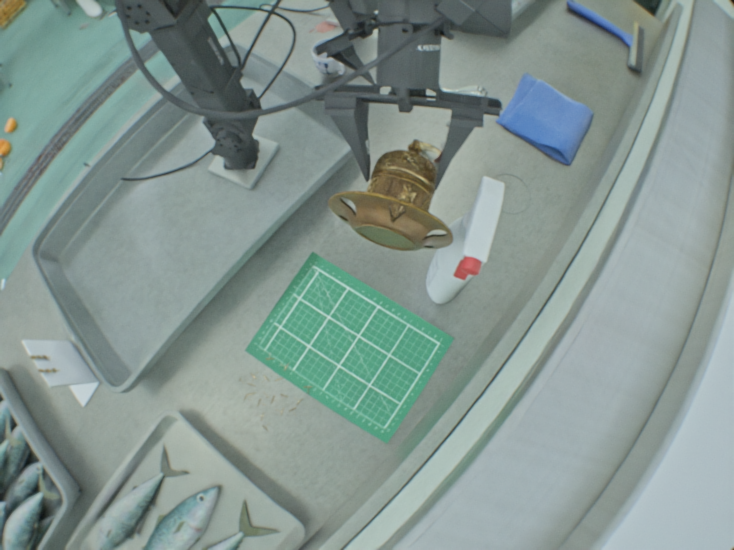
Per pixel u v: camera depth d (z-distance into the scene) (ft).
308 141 2.200
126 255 2.060
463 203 2.090
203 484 1.738
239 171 2.120
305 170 2.153
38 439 1.673
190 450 1.783
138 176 2.189
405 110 1.136
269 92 2.299
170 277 2.020
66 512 1.474
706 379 0.306
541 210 2.075
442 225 1.188
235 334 1.944
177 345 1.933
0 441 1.616
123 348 1.926
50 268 1.930
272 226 1.830
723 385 0.270
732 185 0.424
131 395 1.866
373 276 2.002
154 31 1.099
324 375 1.878
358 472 1.766
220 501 1.715
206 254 2.046
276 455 1.792
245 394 1.869
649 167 0.415
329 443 1.805
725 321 0.324
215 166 2.134
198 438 1.689
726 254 0.372
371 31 1.779
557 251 1.659
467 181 2.123
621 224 0.407
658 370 0.375
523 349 1.429
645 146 1.484
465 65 2.343
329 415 1.839
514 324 1.534
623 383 0.374
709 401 0.279
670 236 0.416
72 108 5.876
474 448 0.366
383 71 1.068
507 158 2.158
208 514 1.627
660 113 1.489
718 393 0.272
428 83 1.065
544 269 1.678
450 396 1.605
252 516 1.697
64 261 2.065
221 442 1.808
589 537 0.296
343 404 1.842
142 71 0.749
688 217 0.422
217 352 1.922
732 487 0.174
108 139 5.588
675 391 0.339
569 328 0.367
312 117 2.218
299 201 1.874
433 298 1.917
